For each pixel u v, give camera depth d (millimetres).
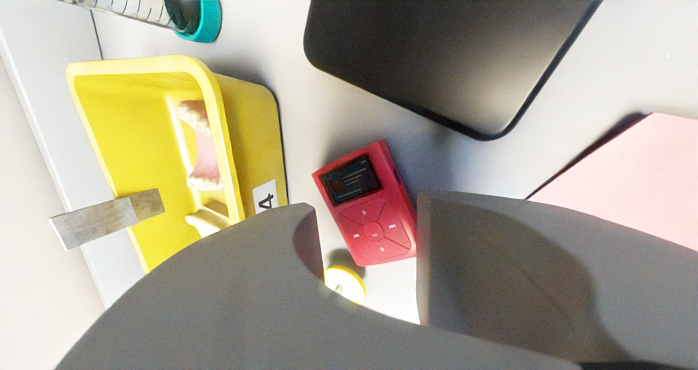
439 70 94
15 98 176
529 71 83
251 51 139
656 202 89
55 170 196
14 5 152
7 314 215
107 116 149
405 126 119
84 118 141
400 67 99
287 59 132
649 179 87
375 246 135
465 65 90
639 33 78
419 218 95
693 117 80
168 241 194
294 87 136
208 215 182
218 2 134
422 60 95
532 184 106
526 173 105
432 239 75
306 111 138
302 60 128
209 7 130
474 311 61
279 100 143
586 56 85
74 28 177
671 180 85
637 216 93
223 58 149
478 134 97
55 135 189
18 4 153
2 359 223
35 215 208
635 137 83
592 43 83
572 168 95
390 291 161
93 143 147
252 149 124
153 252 186
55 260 231
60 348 263
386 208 124
